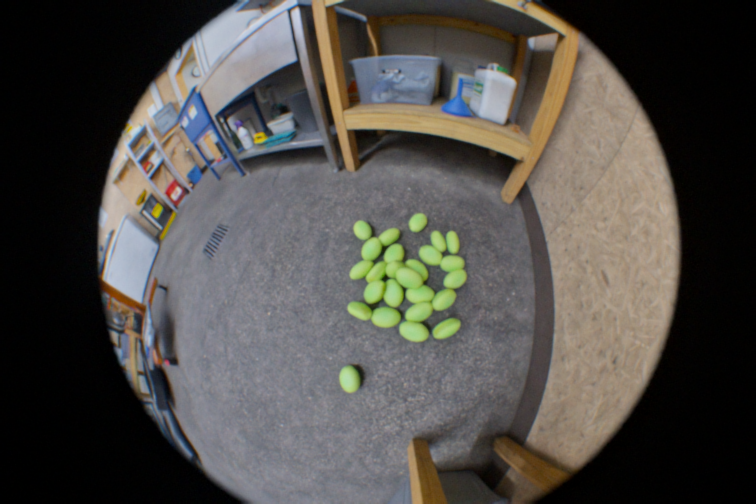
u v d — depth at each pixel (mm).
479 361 359
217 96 269
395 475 168
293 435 236
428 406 309
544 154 409
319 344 405
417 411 304
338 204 656
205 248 610
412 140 924
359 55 479
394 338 413
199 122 373
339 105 456
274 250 565
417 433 264
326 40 201
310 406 305
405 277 415
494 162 812
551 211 399
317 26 138
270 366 358
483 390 312
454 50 378
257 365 353
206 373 278
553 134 319
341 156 857
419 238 560
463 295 459
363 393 337
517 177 504
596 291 168
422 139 932
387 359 385
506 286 459
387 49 456
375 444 246
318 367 371
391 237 511
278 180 804
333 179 746
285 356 380
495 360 353
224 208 758
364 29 326
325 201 671
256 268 529
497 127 400
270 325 426
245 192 802
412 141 916
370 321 438
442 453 211
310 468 158
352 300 469
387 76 436
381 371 369
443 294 417
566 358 191
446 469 166
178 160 831
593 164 166
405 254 534
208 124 429
